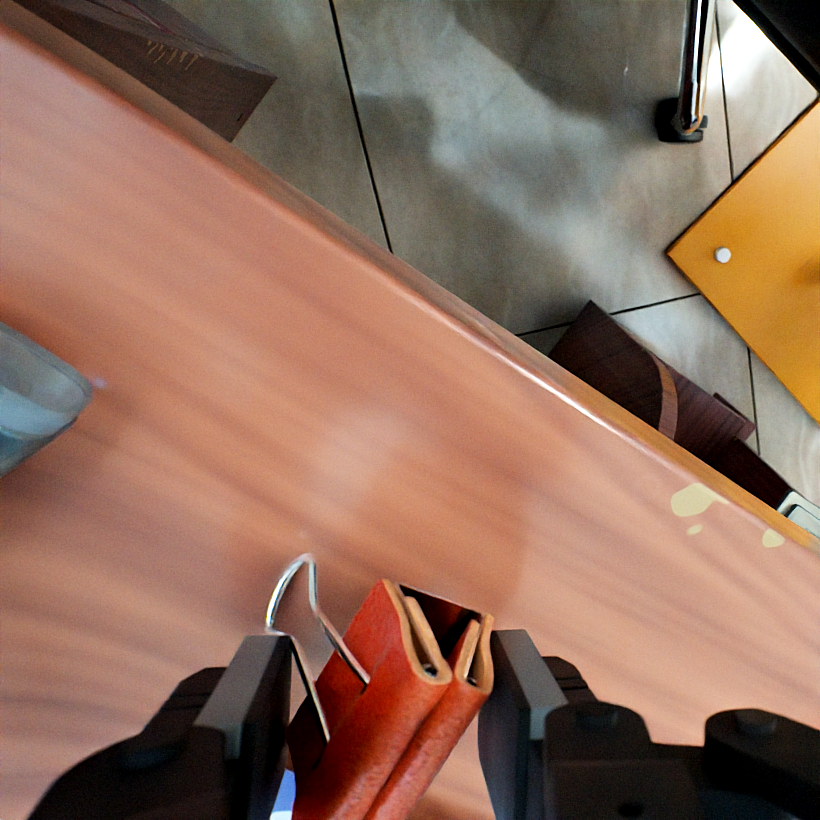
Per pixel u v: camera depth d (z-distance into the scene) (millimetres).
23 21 100
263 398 114
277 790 107
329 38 738
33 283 99
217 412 112
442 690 96
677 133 836
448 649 118
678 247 913
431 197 816
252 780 84
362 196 793
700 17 739
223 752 75
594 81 836
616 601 146
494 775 109
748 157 923
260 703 89
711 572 152
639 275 922
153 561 115
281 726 108
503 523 133
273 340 112
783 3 399
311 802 100
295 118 749
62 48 100
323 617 113
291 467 118
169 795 68
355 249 115
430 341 119
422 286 126
